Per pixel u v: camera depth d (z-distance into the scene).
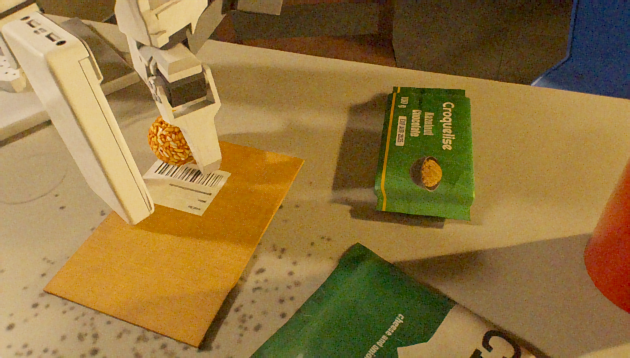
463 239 0.348
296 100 0.485
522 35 1.927
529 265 0.330
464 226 0.357
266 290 0.328
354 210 0.375
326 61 0.533
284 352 0.281
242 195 0.389
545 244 0.341
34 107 0.484
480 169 0.397
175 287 0.332
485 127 0.434
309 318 0.312
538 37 1.908
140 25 0.319
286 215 0.376
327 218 0.371
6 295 0.343
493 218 0.360
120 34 0.609
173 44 0.350
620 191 0.278
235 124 0.464
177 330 0.309
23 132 0.477
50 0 1.915
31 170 0.436
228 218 0.373
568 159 0.398
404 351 0.265
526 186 0.381
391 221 0.364
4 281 0.351
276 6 0.381
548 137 0.419
